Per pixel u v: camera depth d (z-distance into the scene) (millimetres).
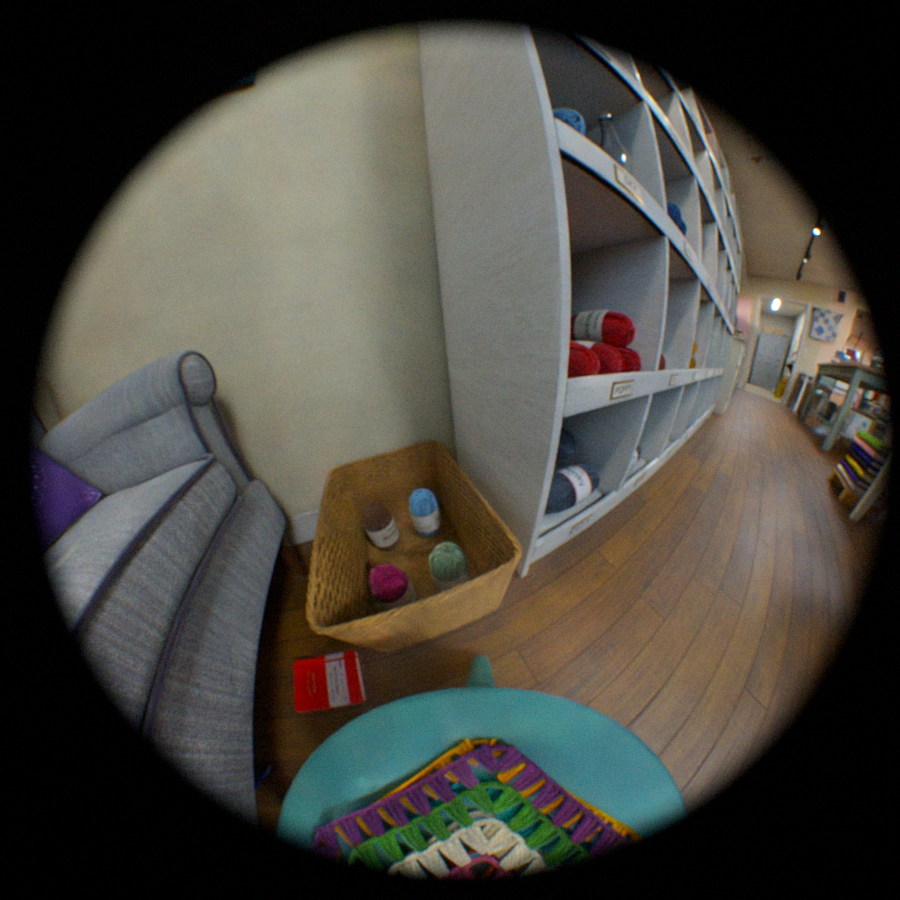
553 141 78
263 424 381
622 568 397
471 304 320
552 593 387
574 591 380
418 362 482
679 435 662
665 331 426
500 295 246
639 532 473
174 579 85
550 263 159
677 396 457
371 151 191
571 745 59
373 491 551
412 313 423
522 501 352
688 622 233
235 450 283
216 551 176
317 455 473
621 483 453
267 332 309
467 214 229
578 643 282
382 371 457
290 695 188
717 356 674
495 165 138
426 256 369
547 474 277
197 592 119
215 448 233
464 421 509
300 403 405
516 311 232
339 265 311
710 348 573
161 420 154
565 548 484
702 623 216
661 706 130
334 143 151
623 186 115
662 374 326
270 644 266
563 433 552
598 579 391
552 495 434
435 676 263
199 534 138
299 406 407
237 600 171
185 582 98
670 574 341
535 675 248
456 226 267
